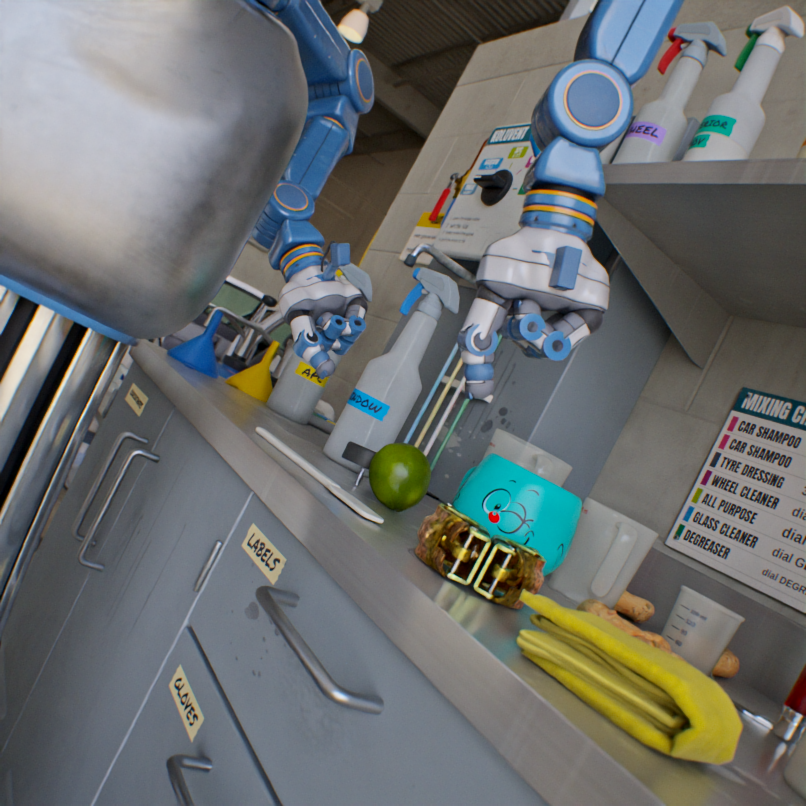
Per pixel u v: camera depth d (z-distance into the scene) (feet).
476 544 2.050
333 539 2.008
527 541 2.314
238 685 2.172
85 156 1.703
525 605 2.192
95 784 2.662
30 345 1.873
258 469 2.545
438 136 7.750
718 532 3.524
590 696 1.400
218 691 2.262
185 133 1.783
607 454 4.255
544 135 1.980
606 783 1.127
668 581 3.570
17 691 3.887
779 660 3.008
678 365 4.151
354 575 1.869
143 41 1.679
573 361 3.960
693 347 3.910
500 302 1.941
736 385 3.805
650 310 4.136
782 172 2.343
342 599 1.949
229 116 1.824
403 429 4.900
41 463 1.977
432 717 1.534
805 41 4.340
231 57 1.779
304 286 2.972
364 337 7.169
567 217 1.898
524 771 1.253
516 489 2.343
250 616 2.281
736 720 1.347
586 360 4.001
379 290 7.331
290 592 2.160
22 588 4.678
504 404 4.220
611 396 4.151
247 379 4.820
